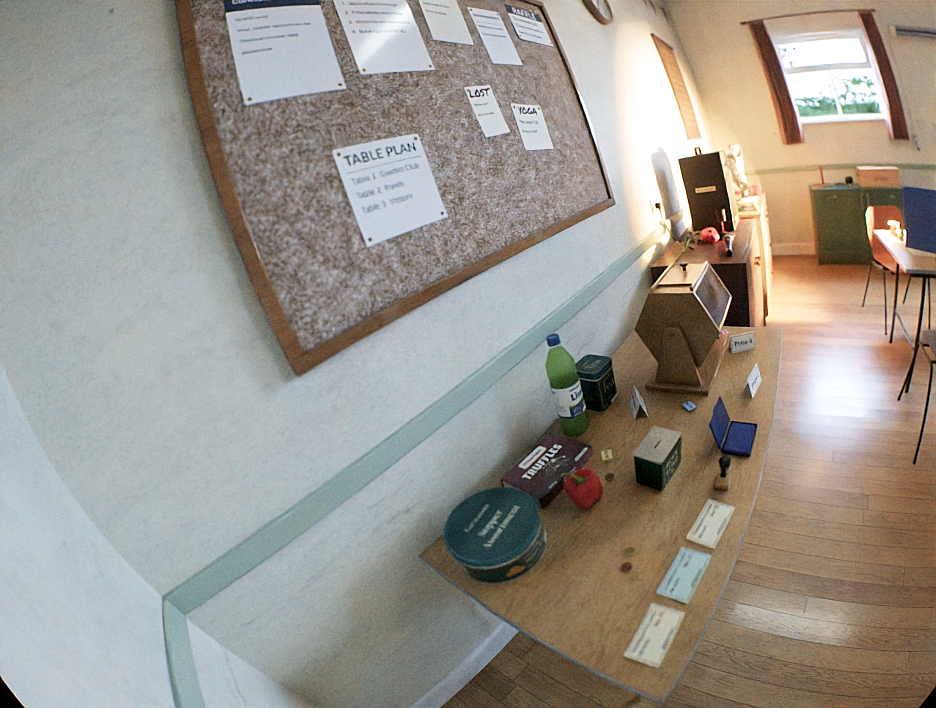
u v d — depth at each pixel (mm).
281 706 425
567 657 432
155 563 399
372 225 668
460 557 615
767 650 590
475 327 873
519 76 933
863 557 613
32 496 204
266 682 471
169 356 450
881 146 1682
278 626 542
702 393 889
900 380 1069
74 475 319
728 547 488
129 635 231
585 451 842
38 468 247
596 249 1240
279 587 556
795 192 2713
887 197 1693
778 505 1041
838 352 1547
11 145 187
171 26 346
